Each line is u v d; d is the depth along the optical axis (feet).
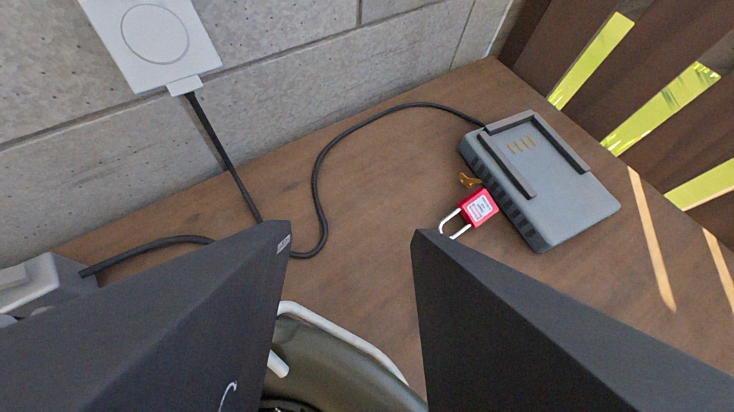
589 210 1.323
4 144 0.963
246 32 1.113
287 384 0.455
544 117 1.793
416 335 1.155
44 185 1.113
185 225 1.284
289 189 1.411
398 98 1.763
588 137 1.745
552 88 1.954
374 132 1.623
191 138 1.330
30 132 0.957
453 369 0.201
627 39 1.522
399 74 1.845
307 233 1.315
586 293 1.293
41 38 0.808
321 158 1.487
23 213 1.147
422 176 1.512
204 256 0.178
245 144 1.548
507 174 1.367
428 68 1.974
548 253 1.368
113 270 1.172
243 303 0.177
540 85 2.010
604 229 1.455
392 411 0.391
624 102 1.661
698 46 1.330
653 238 1.455
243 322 0.179
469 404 0.174
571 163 1.433
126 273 1.171
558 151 1.474
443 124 1.695
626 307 1.279
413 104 1.723
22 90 0.867
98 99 0.999
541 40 1.870
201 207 1.330
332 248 1.292
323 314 1.162
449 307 0.216
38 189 1.112
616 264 1.371
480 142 1.455
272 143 1.659
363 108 1.897
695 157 1.518
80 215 1.300
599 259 1.376
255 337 0.209
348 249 1.296
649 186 1.609
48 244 1.317
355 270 1.255
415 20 1.574
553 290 0.168
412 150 1.586
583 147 1.704
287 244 0.311
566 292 1.288
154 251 1.221
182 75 0.741
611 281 1.330
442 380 0.219
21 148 0.980
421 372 1.096
